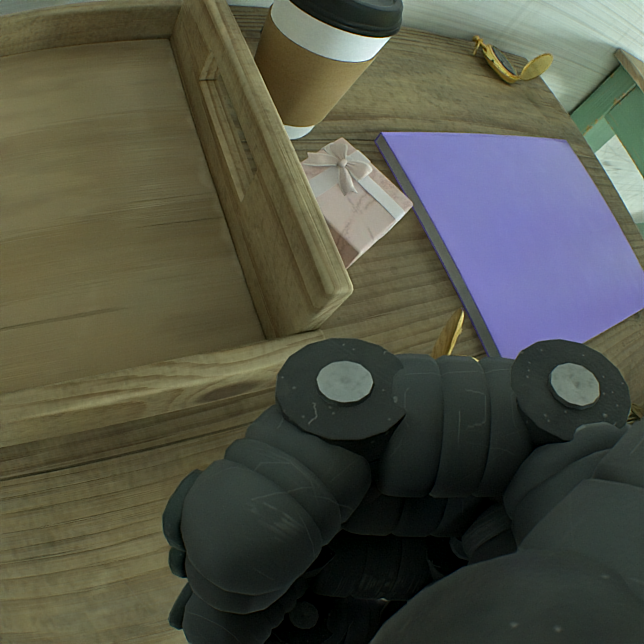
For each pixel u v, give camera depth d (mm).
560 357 58
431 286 301
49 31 248
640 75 521
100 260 222
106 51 276
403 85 382
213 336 229
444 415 54
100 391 172
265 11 363
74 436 194
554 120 472
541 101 480
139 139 257
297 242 201
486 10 438
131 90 270
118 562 179
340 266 194
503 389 55
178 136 268
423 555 77
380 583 75
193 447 213
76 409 167
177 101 278
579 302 338
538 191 375
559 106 497
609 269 376
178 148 264
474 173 349
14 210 214
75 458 191
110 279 221
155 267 232
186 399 203
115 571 177
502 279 313
